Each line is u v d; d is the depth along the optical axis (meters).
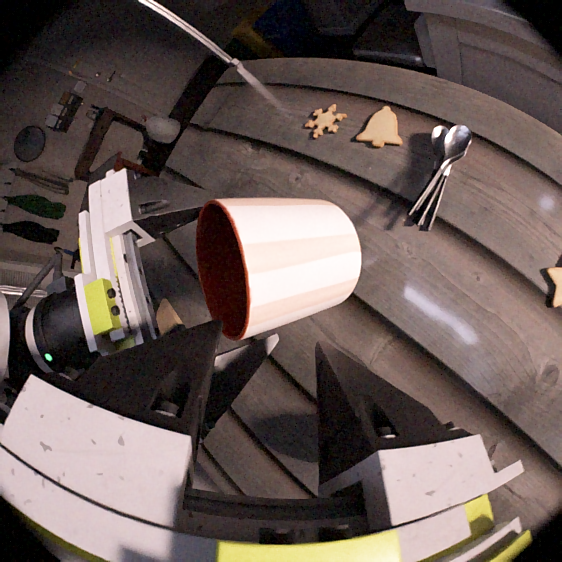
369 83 0.313
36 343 0.104
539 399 0.165
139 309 0.139
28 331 0.106
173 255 0.521
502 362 0.201
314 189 0.350
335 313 0.317
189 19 1.560
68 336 0.111
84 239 0.127
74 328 0.111
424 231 0.266
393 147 0.291
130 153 2.427
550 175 0.171
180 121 2.250
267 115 0.420
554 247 0.173
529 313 0.189
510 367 0.195
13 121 1.096
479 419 0.204
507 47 0.157
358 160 0.317
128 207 0.133
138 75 1.874
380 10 1.101
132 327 0.132
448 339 0.240
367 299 0.297
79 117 1.701
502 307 0.209
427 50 0.306
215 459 0.407
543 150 0.173
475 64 0.249
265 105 0.427
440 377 0.239
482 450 0.051
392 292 0.281
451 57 0.270
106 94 1.764
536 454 0.147
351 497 0.050
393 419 0.065
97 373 0.050
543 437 0.148
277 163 0.392
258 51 1.460
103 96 1.755
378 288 0.291
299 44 1.289
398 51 0.442
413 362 0.259
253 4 1.189
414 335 0.262
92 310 0.111
